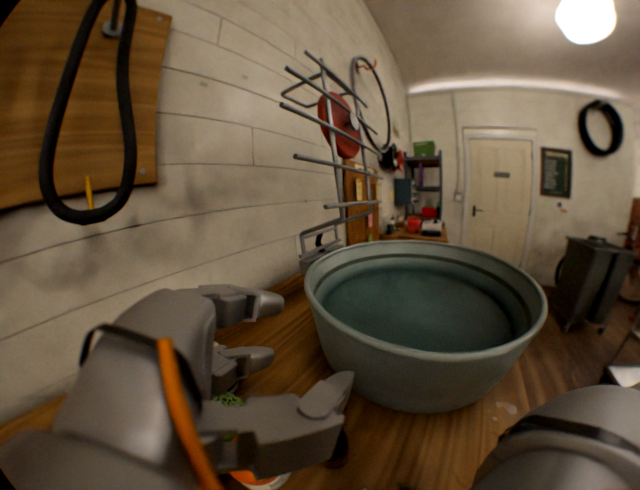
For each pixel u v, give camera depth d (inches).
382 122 47.08
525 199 65.10
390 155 43.99
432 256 20.26
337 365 9.43
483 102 61.69
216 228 13.66
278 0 11.15
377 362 6.59
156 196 9.10
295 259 22.77
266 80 14.50
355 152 14.66
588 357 22.39
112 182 6.05
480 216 81.00
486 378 5.40
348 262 20.07
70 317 4.19
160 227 9.67
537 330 4.84
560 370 24.64
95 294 5.81
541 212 61.43
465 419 6.13
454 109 70.64
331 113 10.70
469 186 79.79
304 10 14.92
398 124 64.79
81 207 4.88
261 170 16.78
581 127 33.95
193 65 8.23
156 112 7.52
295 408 2.29
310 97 20.75
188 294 2.79
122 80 3.51
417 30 37.22
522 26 19.37
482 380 5.44
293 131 19.51
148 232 8.94
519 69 39.69
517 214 69.48
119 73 3.23
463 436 5.28
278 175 18.79
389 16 32.70
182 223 11.09
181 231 11.09
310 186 23.68
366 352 6.73
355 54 29.61
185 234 11.39
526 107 50.14
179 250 11.07
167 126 8.53
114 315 6.79
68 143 3.18
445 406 6.44
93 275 5.76
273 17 11.89
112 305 6.75
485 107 62.16
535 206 62.28
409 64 58.40
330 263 17.92
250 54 11.89
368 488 3.89
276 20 12.38
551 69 29.84
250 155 15.36
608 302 24.12
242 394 8.68
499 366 5.12
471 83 62.66
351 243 34.39
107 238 6.53
